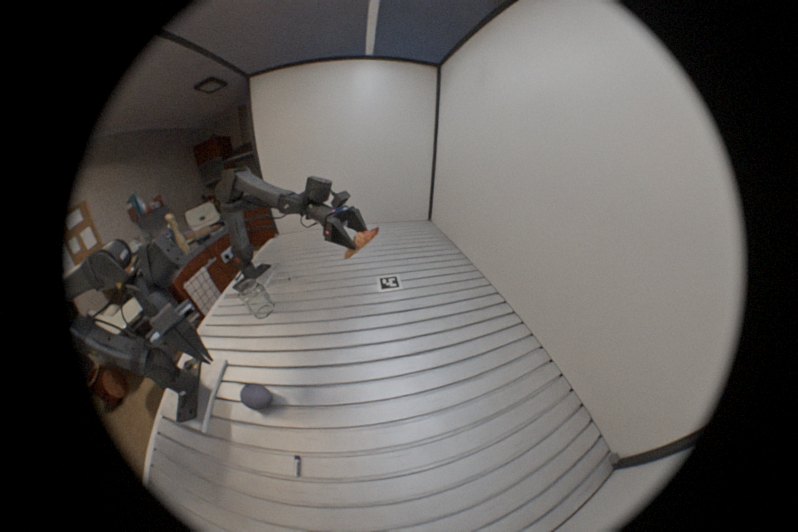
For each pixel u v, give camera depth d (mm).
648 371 100
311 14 370
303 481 137
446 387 322
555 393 260
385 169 924
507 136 395
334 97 621
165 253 122
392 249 820
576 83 146
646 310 128
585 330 253
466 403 288
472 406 273
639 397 99
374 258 742
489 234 586
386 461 190
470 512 104
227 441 148
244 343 349
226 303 459
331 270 660
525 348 375
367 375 333
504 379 314
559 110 215
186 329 144
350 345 396
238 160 1786
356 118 718
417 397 296
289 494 108
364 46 894
